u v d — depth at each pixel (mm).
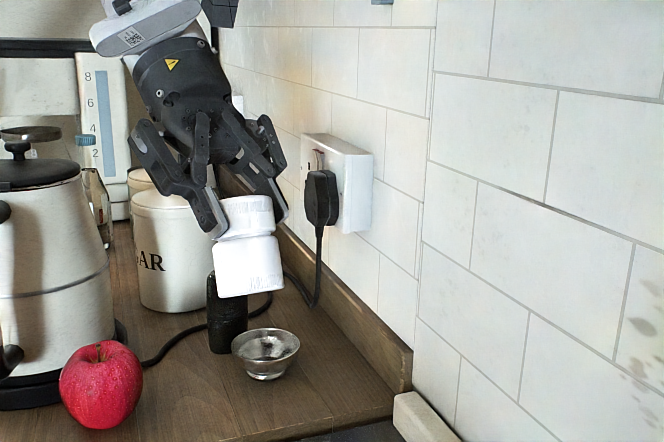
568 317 399
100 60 1081
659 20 316
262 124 562
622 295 355
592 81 362
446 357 550
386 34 604
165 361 692
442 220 536
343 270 771
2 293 574
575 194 383
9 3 1220
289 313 816
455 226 517
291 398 628
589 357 384
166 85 503
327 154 689
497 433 486
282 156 556
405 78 575
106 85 1096
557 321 409
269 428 580
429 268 565
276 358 688
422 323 587
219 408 608
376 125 643
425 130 549
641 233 339
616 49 343
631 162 341
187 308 807
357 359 706
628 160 342
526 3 410
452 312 533
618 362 362
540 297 423
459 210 509
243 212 489
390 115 611
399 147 599
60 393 551
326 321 796
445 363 553
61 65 1057
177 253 781
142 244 788
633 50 333
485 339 490
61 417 589
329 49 749
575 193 383
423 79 545
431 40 526
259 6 1028
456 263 520
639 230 340
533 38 406
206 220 477
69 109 1082
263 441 578
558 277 404
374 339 673
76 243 611
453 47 496
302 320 797
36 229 580
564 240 396
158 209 761
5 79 1027
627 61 337
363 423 616
